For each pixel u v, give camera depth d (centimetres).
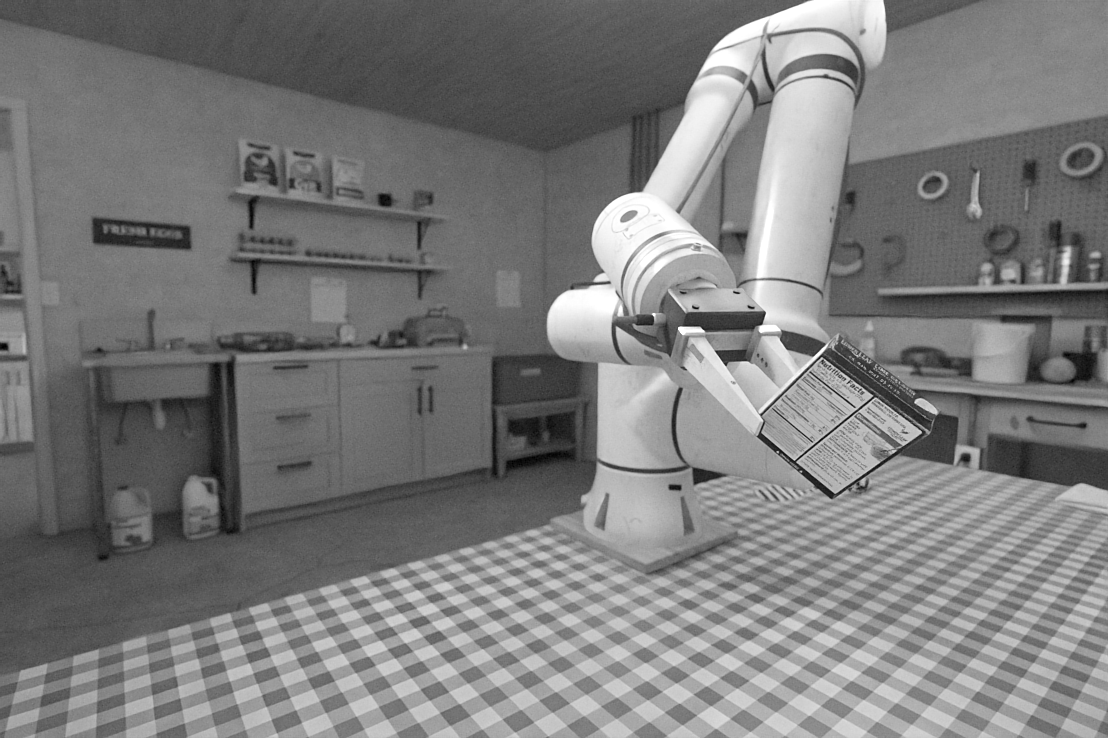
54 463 283.4
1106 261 210.7
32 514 312.2
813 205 79.6
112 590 228.1
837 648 63.6
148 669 58.7
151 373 263.5
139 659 60.4
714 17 252.0
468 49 284.7
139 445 304.9
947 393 205.1
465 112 373.5
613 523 88.7
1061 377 190.7
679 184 82.4
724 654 62.3
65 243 279.5
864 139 274.9
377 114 372.1
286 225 342.5
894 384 33.2
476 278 429.4
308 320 354.8
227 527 287.6
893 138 265.2
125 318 296.8
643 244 53.6
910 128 259.6
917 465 143.2
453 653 62.0
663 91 335.5
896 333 268.5
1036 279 219.8
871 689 56.6
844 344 34.3
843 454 35.7
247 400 283.2
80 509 291.3
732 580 79.8
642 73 310.9
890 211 265.8
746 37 91.9
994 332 192.8
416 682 57.0
